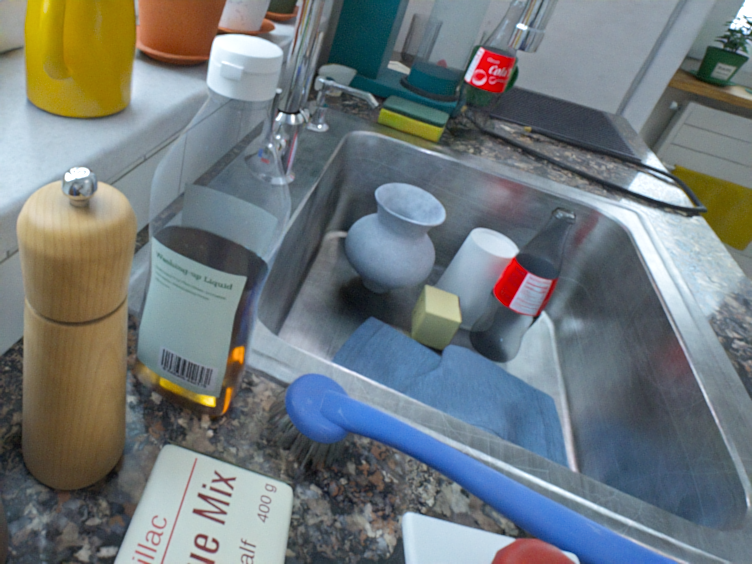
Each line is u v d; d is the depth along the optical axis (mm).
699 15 1004
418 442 284
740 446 362
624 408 496
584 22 1087
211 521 234
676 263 583
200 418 316
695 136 1594
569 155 826
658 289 527
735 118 1534
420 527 224
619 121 1052
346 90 691
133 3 360
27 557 238
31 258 195
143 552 218
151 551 219
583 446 532
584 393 572
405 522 227
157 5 470
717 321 498
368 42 882
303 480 293
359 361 595
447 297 645
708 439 384
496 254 650
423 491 299
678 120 1594
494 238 683
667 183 797
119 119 380
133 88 435
